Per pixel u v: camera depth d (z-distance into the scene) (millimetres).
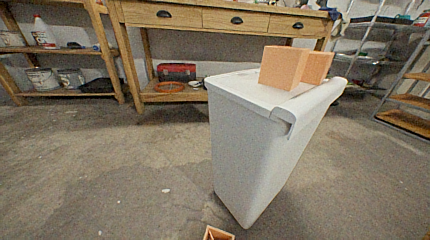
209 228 466
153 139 979
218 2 923
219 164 523
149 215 574
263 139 303
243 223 527
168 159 832
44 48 1199
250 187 406
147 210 590
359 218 608
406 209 653
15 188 638
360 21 1554
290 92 361
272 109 253
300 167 835
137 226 540
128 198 627
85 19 1319
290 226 568
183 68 1429
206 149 922
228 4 938
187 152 890
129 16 912
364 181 774
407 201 687
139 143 937
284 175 530
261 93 342
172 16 950
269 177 355
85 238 501
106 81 1520
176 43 1540
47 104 1327
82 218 552
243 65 1784
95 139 947
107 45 1191
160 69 1396
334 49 1884
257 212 489
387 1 1696
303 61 363
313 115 302
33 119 1106
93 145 898
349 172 822
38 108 1255
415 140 1144
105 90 1334
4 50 1066
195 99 1318
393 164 898
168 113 1305
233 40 1622
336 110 1568
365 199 684
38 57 1399
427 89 1641
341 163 880
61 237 499
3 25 1247
